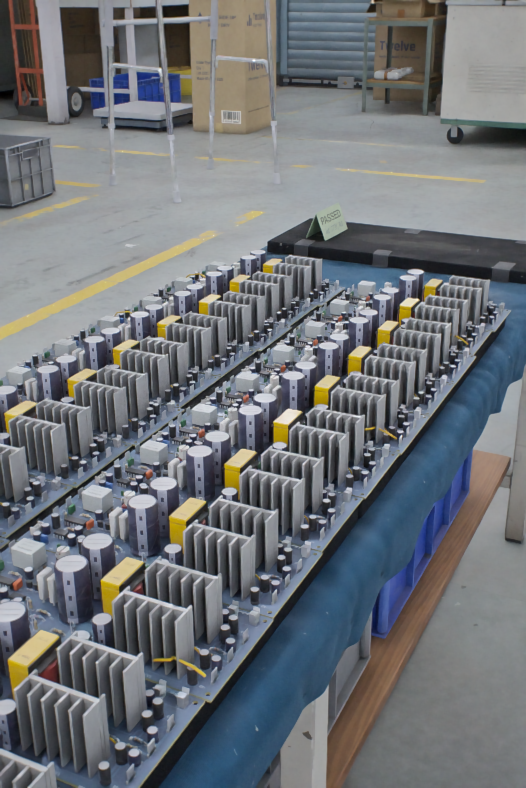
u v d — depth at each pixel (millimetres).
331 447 758
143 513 661
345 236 1509
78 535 698
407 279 1148
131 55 6372
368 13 7705
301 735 738
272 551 659
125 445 839
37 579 621
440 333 971
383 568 762
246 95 5710
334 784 969
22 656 528
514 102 5133
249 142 5513
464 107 5259
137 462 808
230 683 579
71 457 817
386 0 6310
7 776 444
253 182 4461
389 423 863
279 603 626
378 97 7292
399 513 787
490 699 1284
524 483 1584
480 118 5243
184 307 1099
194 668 549
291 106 6983
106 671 520
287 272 1200
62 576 591
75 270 3156
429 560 1310
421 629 1208
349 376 870
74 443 817
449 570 1314
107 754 501
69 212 3924
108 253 3345
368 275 1378
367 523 762
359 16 7740
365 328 1009
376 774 1165
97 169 4783
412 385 906
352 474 774
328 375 894
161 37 3847
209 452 737
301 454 773
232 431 826
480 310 1152
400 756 1192
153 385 925
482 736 1222
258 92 5856
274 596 625
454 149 5250
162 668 568
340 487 766
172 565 594
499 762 1182
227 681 574
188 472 739
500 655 1366
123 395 850
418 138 5604
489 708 1268
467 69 5178
